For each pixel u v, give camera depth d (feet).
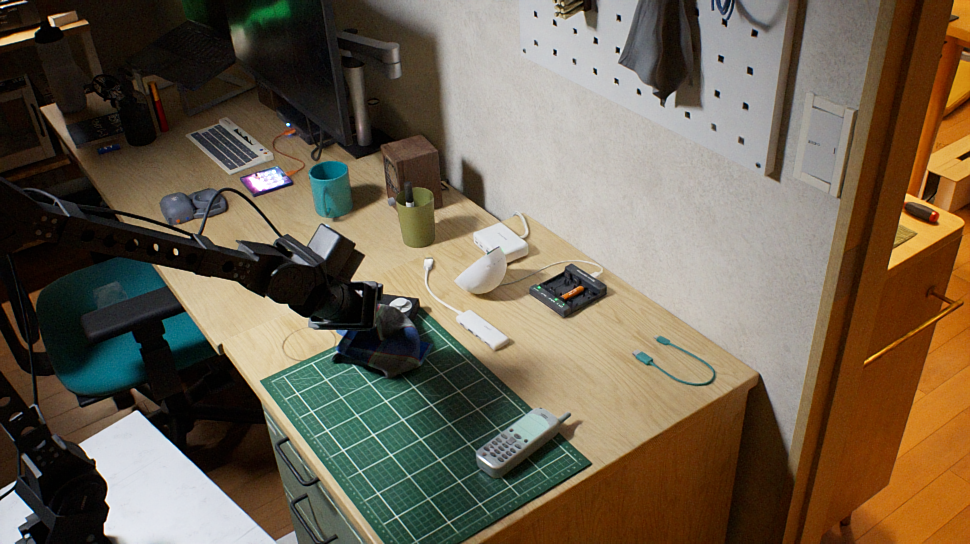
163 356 6.248
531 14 5.068
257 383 4.834
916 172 9.469
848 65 3.600
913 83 3.628
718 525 5.277
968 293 8.979
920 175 9.517
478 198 6.505
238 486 7.478
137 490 4.383
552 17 4.924
